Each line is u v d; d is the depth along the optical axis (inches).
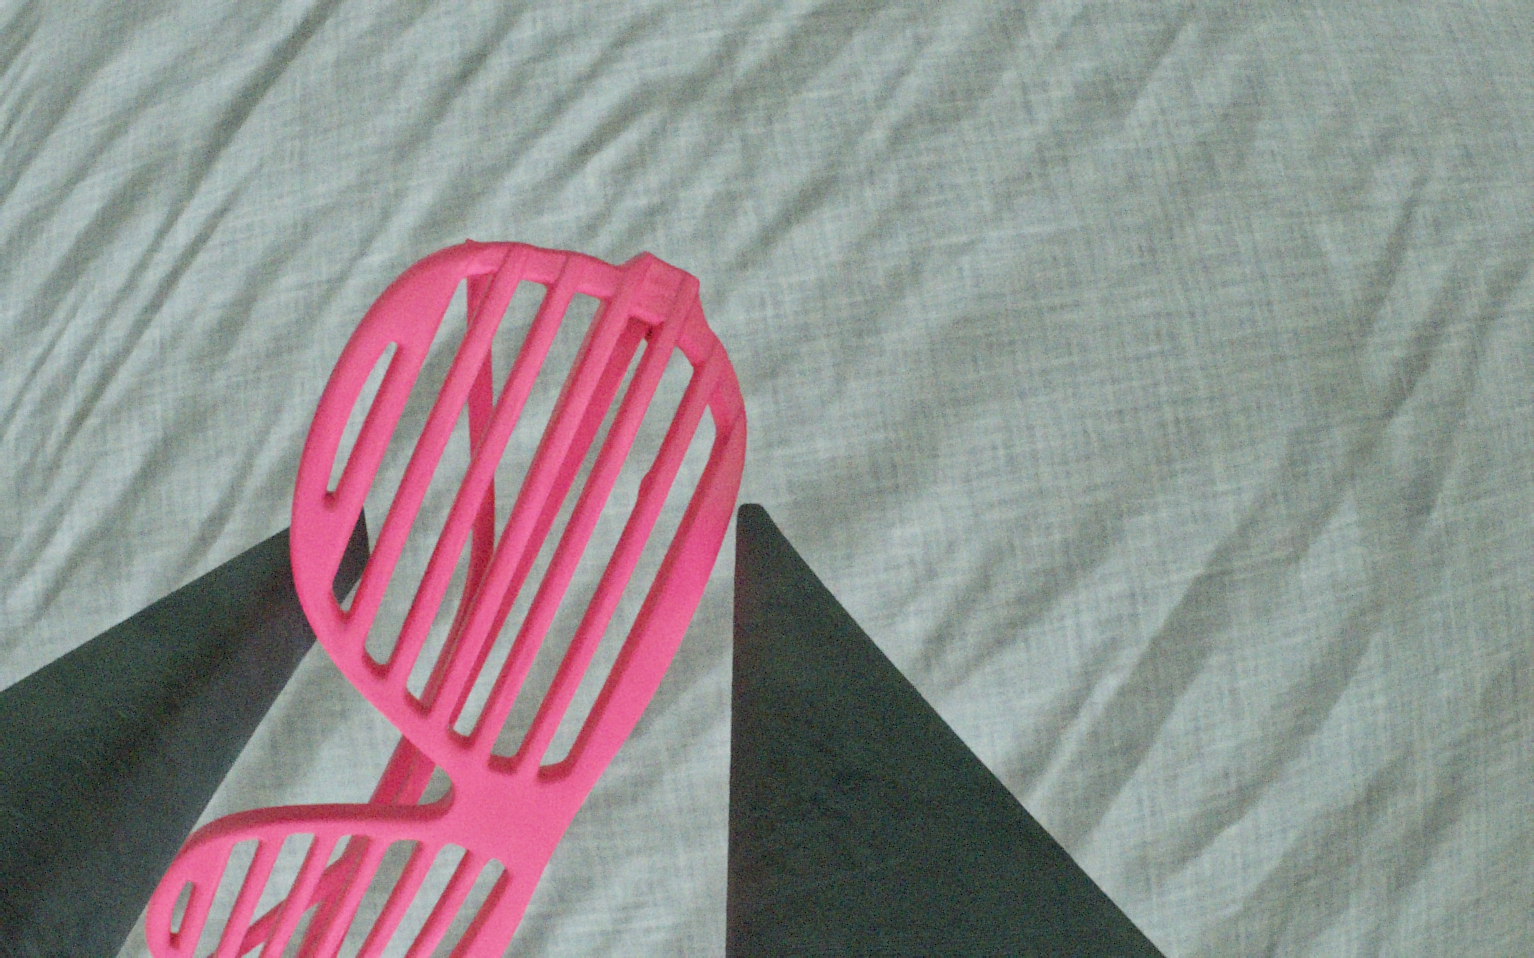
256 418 10.93
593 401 5.49
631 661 5.19
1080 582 10.38
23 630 10.73
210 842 4.75
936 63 11.15
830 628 4.11
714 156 11.09
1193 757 10.09
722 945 10.04
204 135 11.44
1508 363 10.47
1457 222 10.71
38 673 3.32
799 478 10.62
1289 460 10.45
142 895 2.97
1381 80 10.98
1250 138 10.92
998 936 2.35
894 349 10.75
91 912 2.62
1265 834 9.94
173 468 10.90
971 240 10.87
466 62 11.37
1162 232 10.81
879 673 3.75
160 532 10.81
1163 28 11.13
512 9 11.44
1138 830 10.02
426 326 4.51
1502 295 10.57
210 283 11.17
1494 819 9.76
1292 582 10.28
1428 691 10.03
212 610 4.02
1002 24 11.19
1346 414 10.48
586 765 5.25
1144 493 10.47
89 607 10.73
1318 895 9.80
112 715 3.13
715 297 10.89
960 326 10.76
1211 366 10.61
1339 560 10.28
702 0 11.36
